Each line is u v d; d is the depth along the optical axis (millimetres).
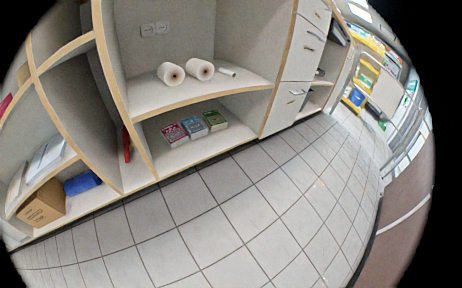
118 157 552
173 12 360
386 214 300
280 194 602
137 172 512
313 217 524
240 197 593
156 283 357
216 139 633
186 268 409
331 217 513
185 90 353
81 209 385
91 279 289
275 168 691
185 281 376
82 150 247
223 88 367
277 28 282
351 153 812
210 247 464
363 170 704
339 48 490
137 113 286
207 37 546
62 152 239
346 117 1234
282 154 752
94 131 353
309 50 332
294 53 324
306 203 570
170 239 473
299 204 569
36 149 230
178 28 444
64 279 210
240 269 411
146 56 487
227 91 368
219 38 536
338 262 357
